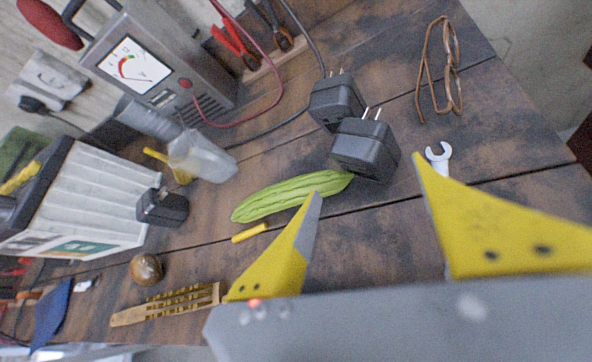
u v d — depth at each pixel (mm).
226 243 341
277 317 96
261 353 86
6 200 363
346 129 217
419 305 70
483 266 76
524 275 71
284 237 160
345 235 252
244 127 436
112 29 339
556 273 68
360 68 339
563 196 176
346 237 250
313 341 79
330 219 269
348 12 408
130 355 1319
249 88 484
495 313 59
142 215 368
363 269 228
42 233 361
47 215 361
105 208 425
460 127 233
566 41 546
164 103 463
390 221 233
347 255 242
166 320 344
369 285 220
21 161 573
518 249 74
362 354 68
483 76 241
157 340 337
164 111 483
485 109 228
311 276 254
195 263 360
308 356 76
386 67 314
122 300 422
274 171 348
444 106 250
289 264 140
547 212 177
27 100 559
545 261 68
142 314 356
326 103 247
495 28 508
